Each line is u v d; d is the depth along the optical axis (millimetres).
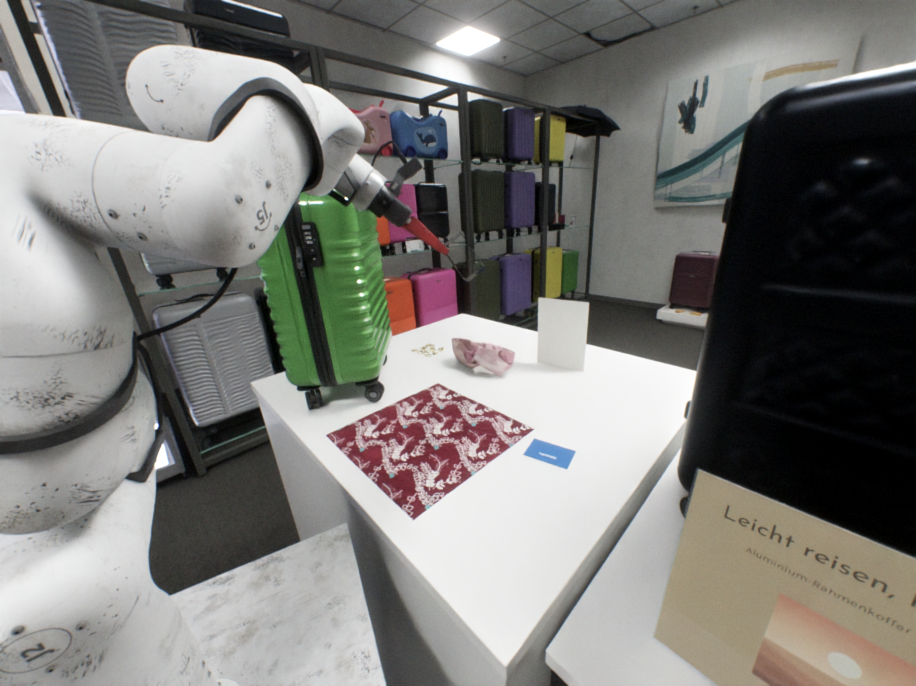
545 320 1048
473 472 664
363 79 3621
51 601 224
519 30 3784
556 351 1060
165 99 276
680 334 3883
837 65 3101
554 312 1024
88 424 219
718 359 493
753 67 3473
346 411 893
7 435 200
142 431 277
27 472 209
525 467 671
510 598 449
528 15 3492
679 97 3953
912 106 322
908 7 2796
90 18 1540
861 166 353
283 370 2494
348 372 851
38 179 216
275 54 2015
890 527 416
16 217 203
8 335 191
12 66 1356
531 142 3659
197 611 495
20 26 1349
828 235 385
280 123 272
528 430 777
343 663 429
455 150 4624
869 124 342
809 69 3221
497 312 3938
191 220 223
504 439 752
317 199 718
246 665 433
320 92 455
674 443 786
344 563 552
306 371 840
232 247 245
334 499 751
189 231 227
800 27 3217
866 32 2970
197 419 2167
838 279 389
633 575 548
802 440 450
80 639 237
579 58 4617
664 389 913
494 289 3813
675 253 4458
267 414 1051
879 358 384
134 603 263
